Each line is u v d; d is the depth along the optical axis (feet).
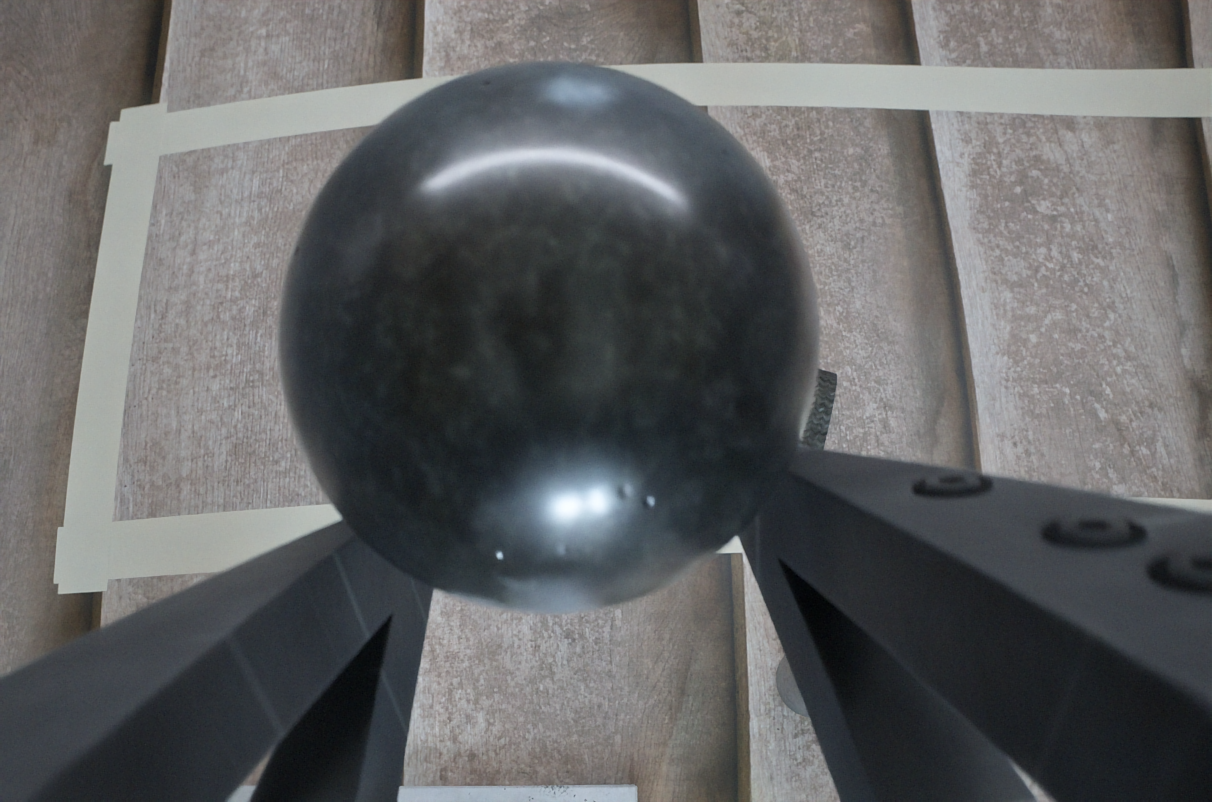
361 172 0.166
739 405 0.176
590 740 1.402
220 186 1.535
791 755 1.380
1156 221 1.411
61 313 1.536
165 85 1.568
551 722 1.408
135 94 1.572
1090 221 1.419
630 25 1.510
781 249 0.173
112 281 1.532
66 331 1.531
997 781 0.210
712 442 0.177
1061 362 1.402
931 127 1.454
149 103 1.567
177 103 1.562
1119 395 1.390
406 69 1.532
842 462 0.230
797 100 1.474
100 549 1.484
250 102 1.549
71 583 1.483
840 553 0.204
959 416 1.406
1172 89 1.430
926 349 1.419
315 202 0.181
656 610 1.412
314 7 1.561
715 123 0.174
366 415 0.175
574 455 0.171
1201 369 1.384
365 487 0.190
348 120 1.529
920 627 0.164
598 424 0.168
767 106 1.477
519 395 0.164
